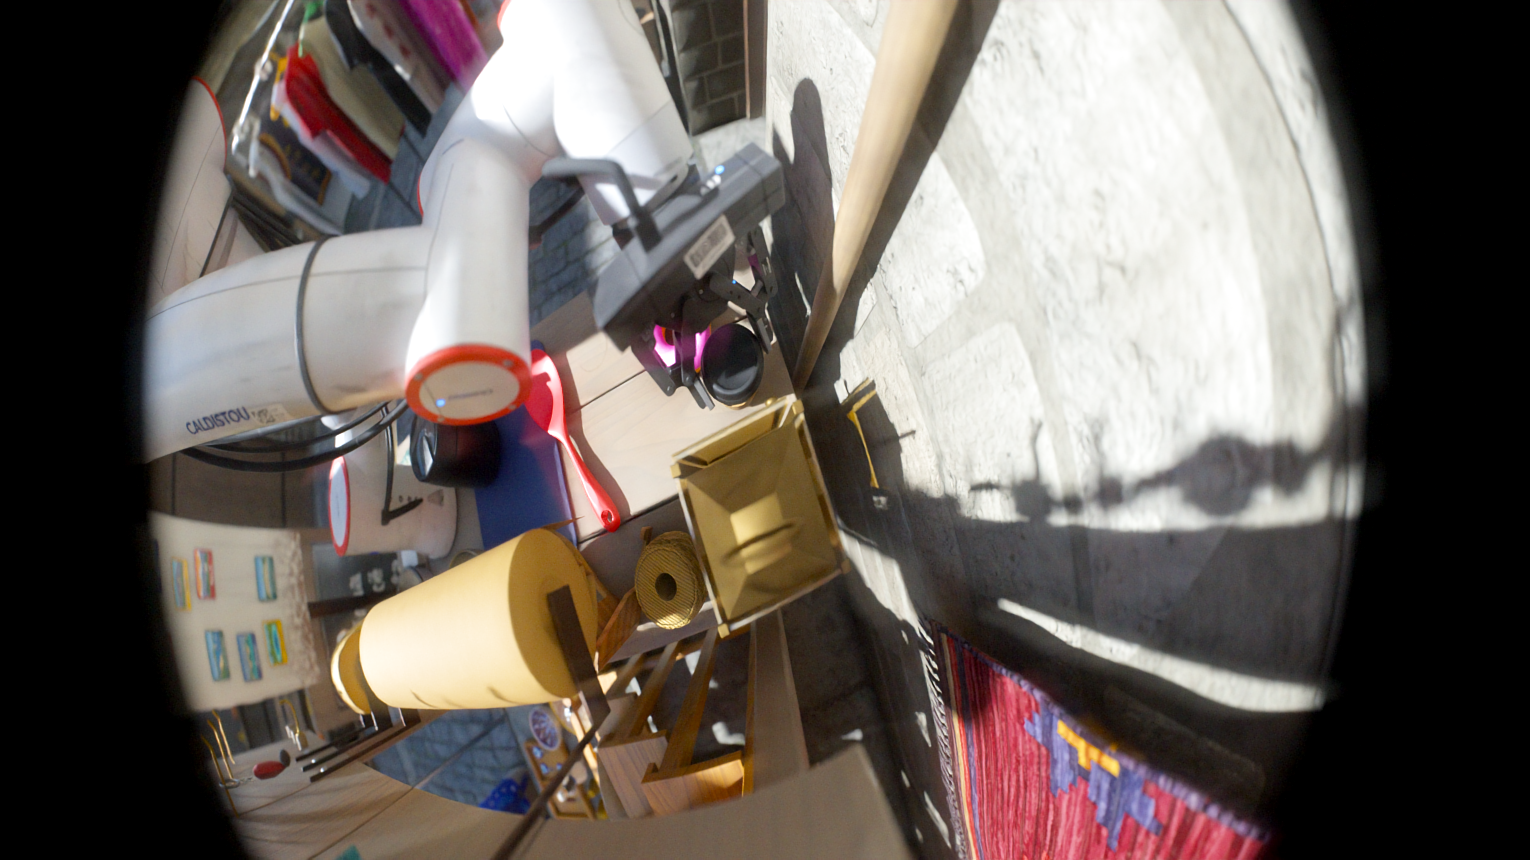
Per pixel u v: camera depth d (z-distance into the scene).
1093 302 0.080
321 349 0.054
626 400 0.417
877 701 0.776
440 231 0.103
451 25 0.520
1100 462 0.089
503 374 0.132
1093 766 0.053
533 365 0.405
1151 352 0.056
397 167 1.608
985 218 0.131
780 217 0.494
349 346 0.066
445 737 0.892
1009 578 0.170
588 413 0.415
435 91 0.587
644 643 0.367
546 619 0.161
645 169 0.166
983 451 0.183
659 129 0.162
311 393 0.052
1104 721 0.074
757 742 0.153
